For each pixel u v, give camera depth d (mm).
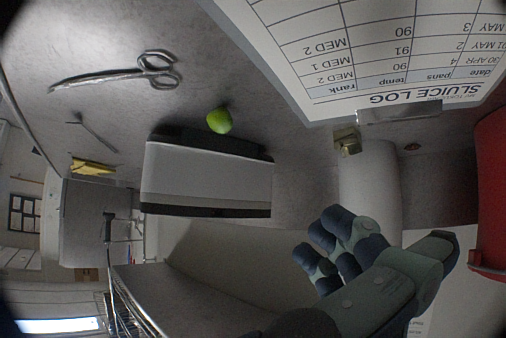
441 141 259
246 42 112
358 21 86
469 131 205
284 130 264
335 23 91
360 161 282
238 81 159
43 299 866
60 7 55
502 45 58
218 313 448
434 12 64
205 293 576
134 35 97
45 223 1319
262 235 562
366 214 261
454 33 71
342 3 77
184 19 92
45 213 1340
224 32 106
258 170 315
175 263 829
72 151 350
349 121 226
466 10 52
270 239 542
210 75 150
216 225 692
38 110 156
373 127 237
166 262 886
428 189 316
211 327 372
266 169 326
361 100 170
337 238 81
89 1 61
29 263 1308
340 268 75
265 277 525
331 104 183
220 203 268
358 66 125
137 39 101
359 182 278
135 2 73
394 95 154
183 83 158
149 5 77
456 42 77
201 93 176
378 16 80
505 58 66
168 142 238
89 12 68
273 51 119
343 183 308
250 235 589
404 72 121
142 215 1185
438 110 151
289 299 464
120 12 76
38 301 799
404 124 218
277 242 527
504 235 110
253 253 568
